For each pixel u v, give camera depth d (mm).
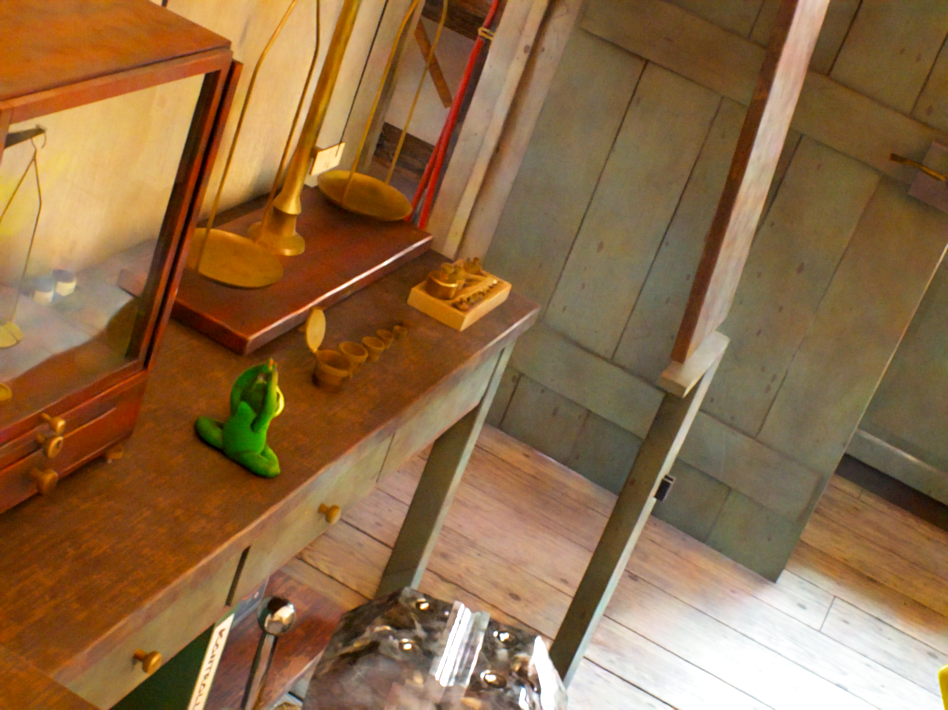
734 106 3481
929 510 4319
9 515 1573
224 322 2017
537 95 3696
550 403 3852
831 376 3544
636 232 3650
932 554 4169
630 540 2649
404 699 2119
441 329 2284
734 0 3421
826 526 4105
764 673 3405
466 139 3794
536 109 3706
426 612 2230
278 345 2075
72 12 1467
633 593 3508
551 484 3807
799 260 3508
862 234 3435
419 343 2221
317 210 2430
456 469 2546
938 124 3309
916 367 4177
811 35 2346
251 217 2325
